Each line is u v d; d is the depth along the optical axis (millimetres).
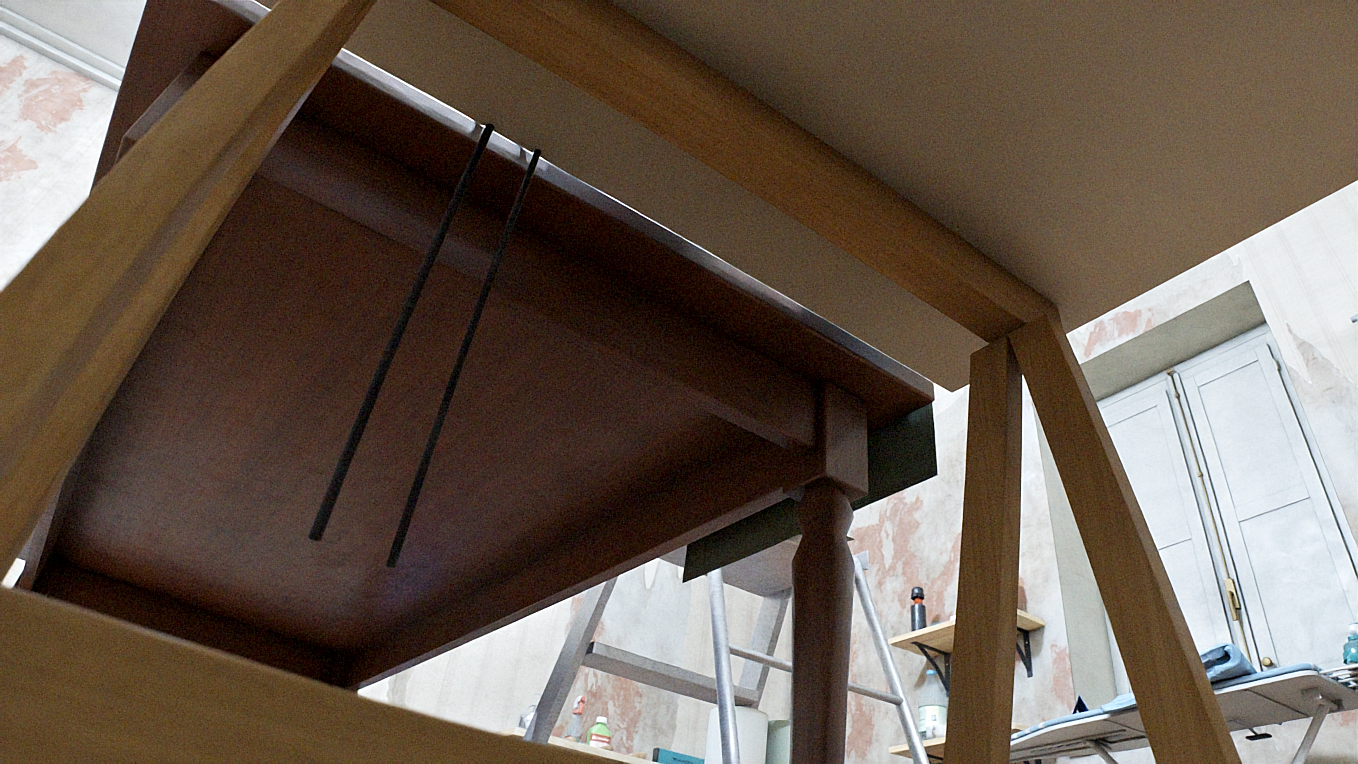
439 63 654
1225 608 2902
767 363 900
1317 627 2616
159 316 395
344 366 989
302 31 347
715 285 829
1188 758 464
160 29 641
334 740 201
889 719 3494
